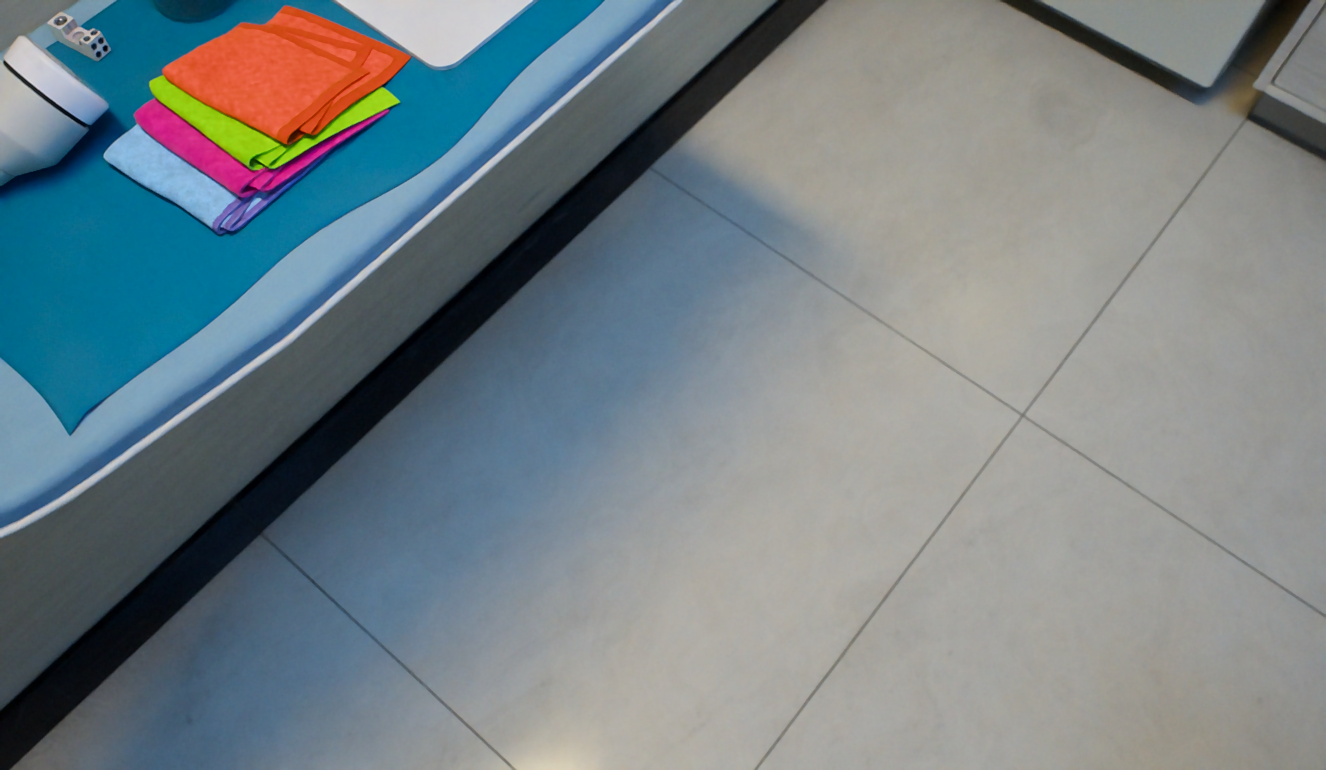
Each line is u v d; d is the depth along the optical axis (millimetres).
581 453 1497
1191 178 1724
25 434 601
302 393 1346
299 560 1423
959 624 1384
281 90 688
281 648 1369
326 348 1330
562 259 1649
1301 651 1368
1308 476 1481
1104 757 1307
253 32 725
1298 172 1729
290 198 677
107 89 720
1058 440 1507
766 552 1429
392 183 683
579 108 1474
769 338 1584
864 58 1845
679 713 1331
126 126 705
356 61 724
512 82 724
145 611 1330
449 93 719
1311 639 1375
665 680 1350
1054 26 1880
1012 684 1349
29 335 630
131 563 1270
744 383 1549
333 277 656
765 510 1457
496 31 741
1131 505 1461
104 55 732
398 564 1421
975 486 1474
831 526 1447
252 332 634
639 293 1621
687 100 1697
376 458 1493
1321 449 1500
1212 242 1665
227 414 1249
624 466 1488
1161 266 1644
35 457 594
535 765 1302
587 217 1659
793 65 1837
